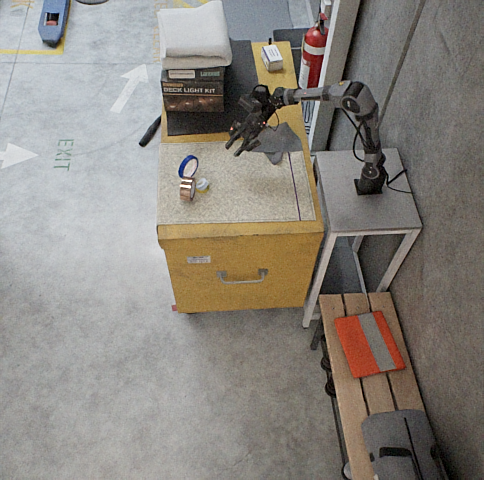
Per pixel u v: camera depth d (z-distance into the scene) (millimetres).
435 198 1668
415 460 1551
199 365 2356
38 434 2186
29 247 2721
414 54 1810
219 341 2425
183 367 2350
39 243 2737
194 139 1986
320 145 3119
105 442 2166
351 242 2707
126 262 2676
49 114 3313
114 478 2092
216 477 2095
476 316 1454
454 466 1672
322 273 1997
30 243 2736
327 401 2274
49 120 3281
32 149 3132
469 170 1451
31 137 3190
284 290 2112
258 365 2361
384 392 1863
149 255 2703
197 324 2475
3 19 3862
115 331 2449
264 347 2412
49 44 3721
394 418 1621
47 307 2520
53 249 2716
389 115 2064
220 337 2437
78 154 3119
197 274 1945
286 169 1897
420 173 1778
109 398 2268
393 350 1936
